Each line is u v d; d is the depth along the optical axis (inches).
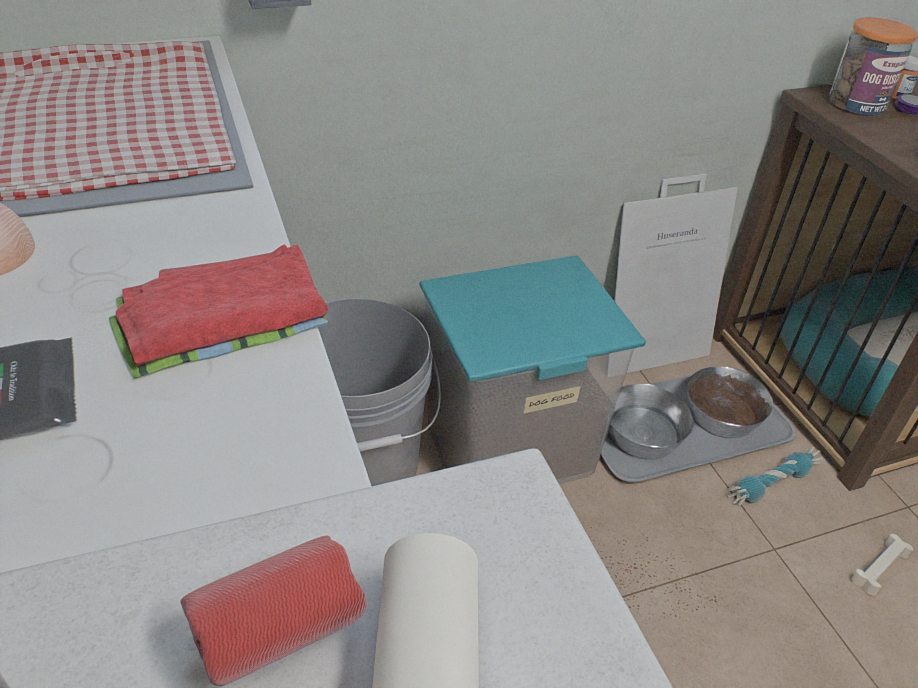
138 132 40.09
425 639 15.54
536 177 68.11
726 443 75.77
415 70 58.25
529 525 20.34
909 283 84.72
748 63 67.95
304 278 30.54
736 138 72.90
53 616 17.71
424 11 55.68
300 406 26.67
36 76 44.67
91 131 39.93
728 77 68.18
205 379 27.40
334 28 54.32
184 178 37.28
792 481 72.72
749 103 70.79
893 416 65.73
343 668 17.19
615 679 17.32
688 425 74.43
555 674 17.34
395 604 16.37
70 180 36.14
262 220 35.23
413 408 62.33
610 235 75.32
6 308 29.72
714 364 84.63
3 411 24.72
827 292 83.00
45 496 23.30
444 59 58.47
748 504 70.41
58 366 26.78
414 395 61.02
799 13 66.41
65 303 30.13
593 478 71.78
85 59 45.86
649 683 17.29
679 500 70.37
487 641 17.85
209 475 24.24
